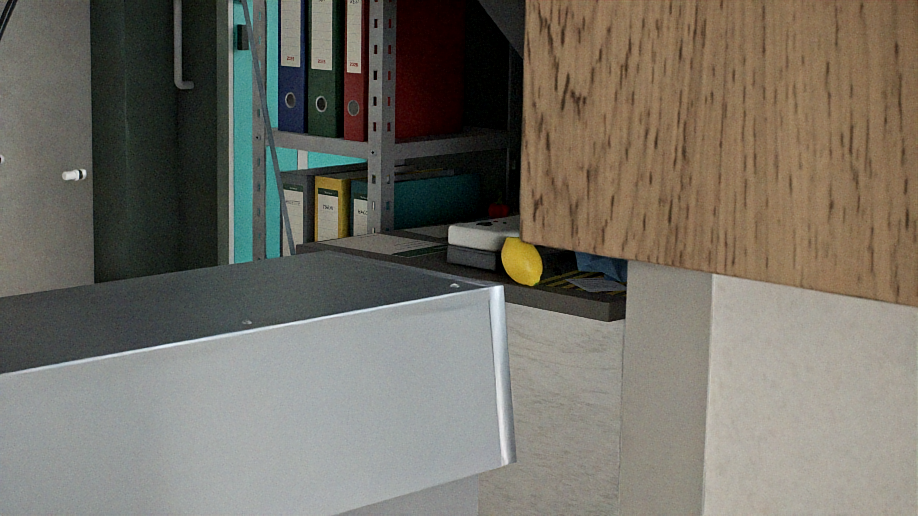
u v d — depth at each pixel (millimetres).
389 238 3246
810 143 743
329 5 3383
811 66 739
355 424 1318
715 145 775
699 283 863
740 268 774
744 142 765
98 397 1159
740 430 859
